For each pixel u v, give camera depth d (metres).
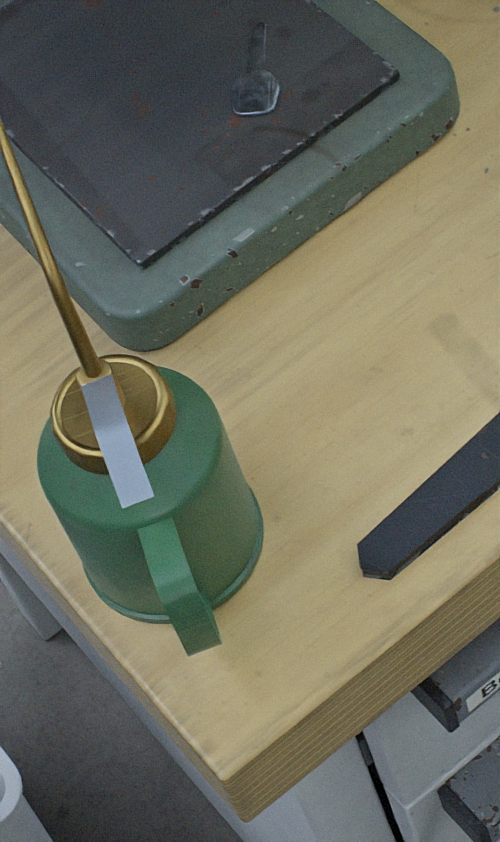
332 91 0.942
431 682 0.911
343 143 0.932
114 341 0.932
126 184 0.937
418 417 0.883
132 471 0.744
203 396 0.812
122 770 1.767
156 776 1.758
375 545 0.846
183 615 0.782
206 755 0.820
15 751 1.798
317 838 1.051
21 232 0.952
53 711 1.811
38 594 1.614
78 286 0.922
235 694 0.831
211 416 0.806
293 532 0.866
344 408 0.893
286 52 0.961
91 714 1.802
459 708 0.912
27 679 1.833
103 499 0.790
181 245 0.920
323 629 0.839
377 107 0.940
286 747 0.827
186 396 0.806
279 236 0.928
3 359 0.945
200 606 0.780
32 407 0.927
